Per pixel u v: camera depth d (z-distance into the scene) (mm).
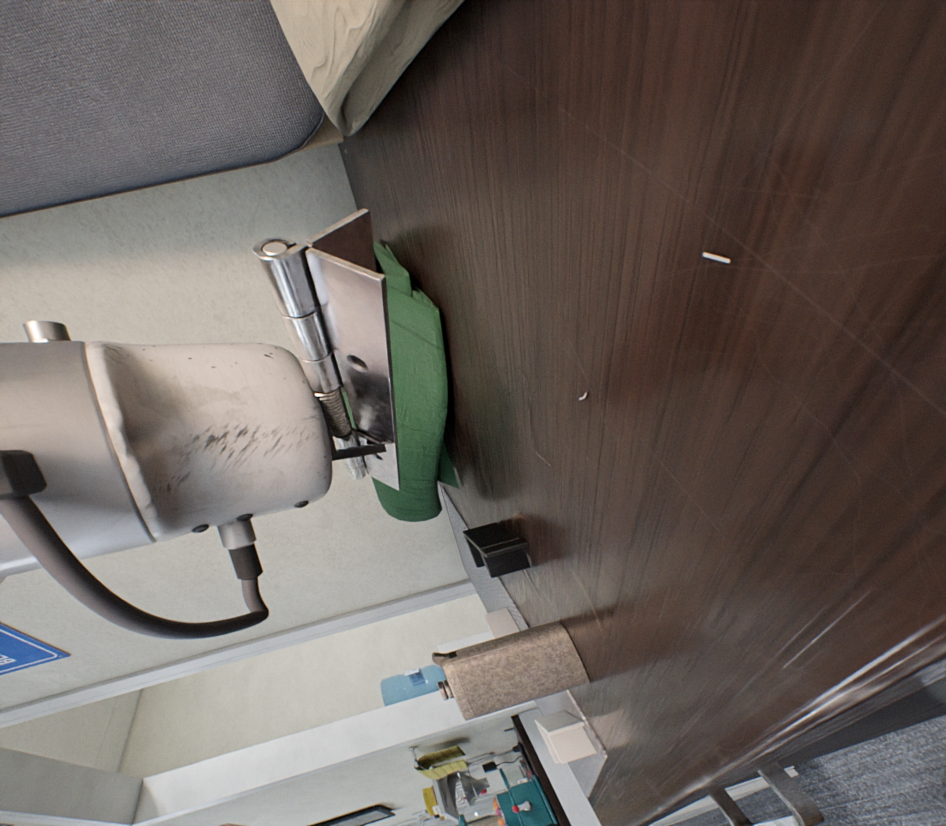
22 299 349
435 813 1718
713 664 121
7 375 94
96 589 94
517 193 119
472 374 231
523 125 104
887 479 60
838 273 55
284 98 234
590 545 171
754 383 73
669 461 103
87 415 96
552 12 82
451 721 1436
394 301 268
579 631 235
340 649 2495
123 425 100
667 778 195
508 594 411
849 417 61
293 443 131
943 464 53
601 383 117
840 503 67
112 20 207
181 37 213
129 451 100
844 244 54
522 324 149
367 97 195
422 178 184
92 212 322
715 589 106
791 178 56
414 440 348
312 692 2301
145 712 2368
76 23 207
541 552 243
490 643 263
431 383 289
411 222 225
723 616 107
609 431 123
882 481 60
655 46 66
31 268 337
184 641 736
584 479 152
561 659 254
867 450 61
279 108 237
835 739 316
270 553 633
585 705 293
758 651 100
